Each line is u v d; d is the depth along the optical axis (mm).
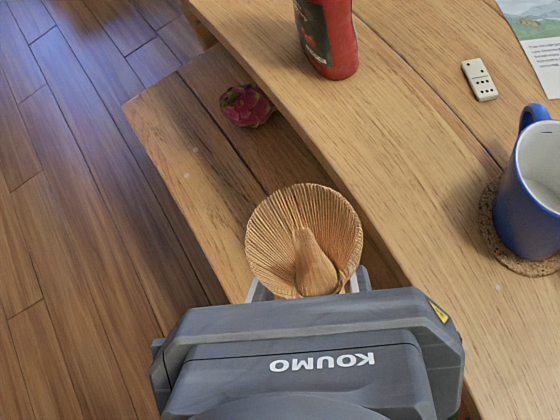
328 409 99
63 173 1613
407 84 391
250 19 510
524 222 260
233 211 789
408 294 148
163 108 921
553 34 300
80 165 1584
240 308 183
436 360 135
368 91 414
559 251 267
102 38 1707
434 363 136
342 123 422
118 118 1557
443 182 355
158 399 196
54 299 1491
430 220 356
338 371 133
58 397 1390
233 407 112
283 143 769
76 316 1433
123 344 1328
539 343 279
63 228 1549
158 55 1546
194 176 846
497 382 294
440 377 137
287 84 465
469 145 346
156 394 196
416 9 398
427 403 108
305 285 237
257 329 166
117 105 1575
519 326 292
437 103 371
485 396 297
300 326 158
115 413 1284
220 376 154
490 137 335
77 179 1574
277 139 777
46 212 1605
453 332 137
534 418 267
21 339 1516
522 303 294
